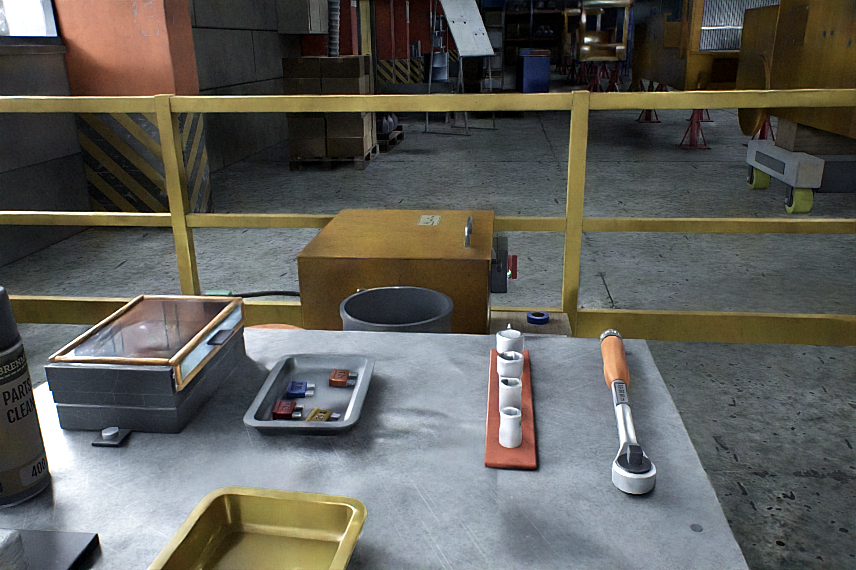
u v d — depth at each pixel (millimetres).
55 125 4886
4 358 633
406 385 881
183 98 2810
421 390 868
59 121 4929
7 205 4435
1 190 4382
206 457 736
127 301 3130
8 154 4438
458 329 1605
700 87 8046
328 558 583
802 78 5029
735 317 2850
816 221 2697
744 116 6128
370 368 879
